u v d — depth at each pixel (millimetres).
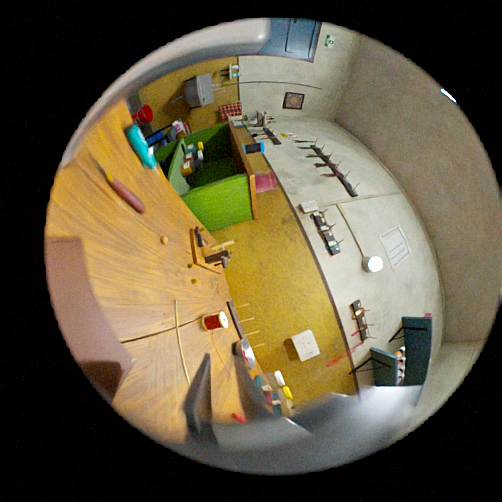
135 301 81
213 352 191
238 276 552
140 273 105
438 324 464
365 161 986
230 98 800
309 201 679
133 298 80
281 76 629
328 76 593
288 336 482
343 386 377
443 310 501
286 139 949
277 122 1109
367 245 653
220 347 229
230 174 731
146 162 117
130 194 88
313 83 736
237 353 262
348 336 487
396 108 434
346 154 971
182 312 166
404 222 767
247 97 852
